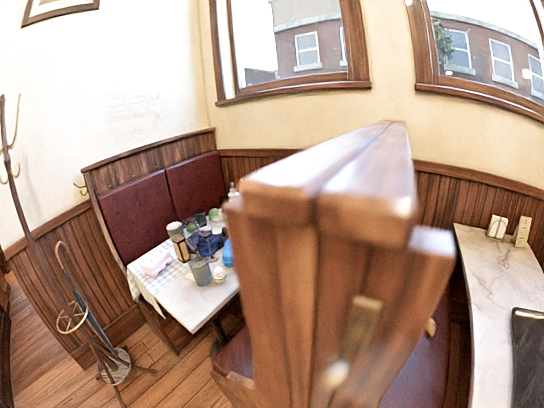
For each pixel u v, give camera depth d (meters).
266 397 0.427
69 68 0.681
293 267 0.182
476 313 0.442
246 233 0.200
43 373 0.678
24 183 0.604
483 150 0.718
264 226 0.182
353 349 0.126
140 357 1.148
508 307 0.384
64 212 0.865
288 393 0.329
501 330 0.335
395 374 0.160
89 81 0.837
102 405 0.718
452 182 0.894
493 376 0.235
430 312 0.120
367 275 0.145
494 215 0.707
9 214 0.519
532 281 0.392
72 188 0.909
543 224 0.506
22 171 0.580
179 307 0.682
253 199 0.161
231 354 0.779
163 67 1.262
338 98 1.111
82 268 1.001
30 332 0.970
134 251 1.238
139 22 0.959
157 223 1.374
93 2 0.578
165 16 1.104
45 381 0.626
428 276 0.114
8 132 0.431
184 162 1.496
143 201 1.258
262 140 1.530
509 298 0.410
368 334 0.155
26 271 0.626
